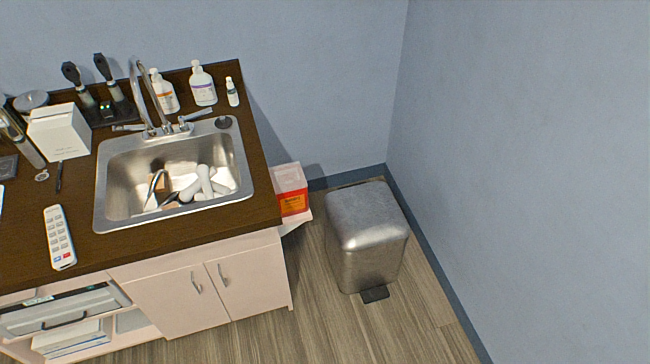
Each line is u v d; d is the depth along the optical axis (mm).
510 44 1032
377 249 1530
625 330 899
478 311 1533
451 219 1568
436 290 1802
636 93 748
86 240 1102
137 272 1207
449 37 1291
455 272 1645
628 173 800
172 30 1334
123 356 1653
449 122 1412
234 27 1384
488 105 1177
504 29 1041
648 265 807
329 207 1593
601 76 808
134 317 1626
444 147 1488
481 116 1222
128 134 1359
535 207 1084
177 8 1288
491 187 1258
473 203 1383
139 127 1298
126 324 1609
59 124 1213
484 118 1210
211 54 1432
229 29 1384
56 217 1125
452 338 1671
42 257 1072
